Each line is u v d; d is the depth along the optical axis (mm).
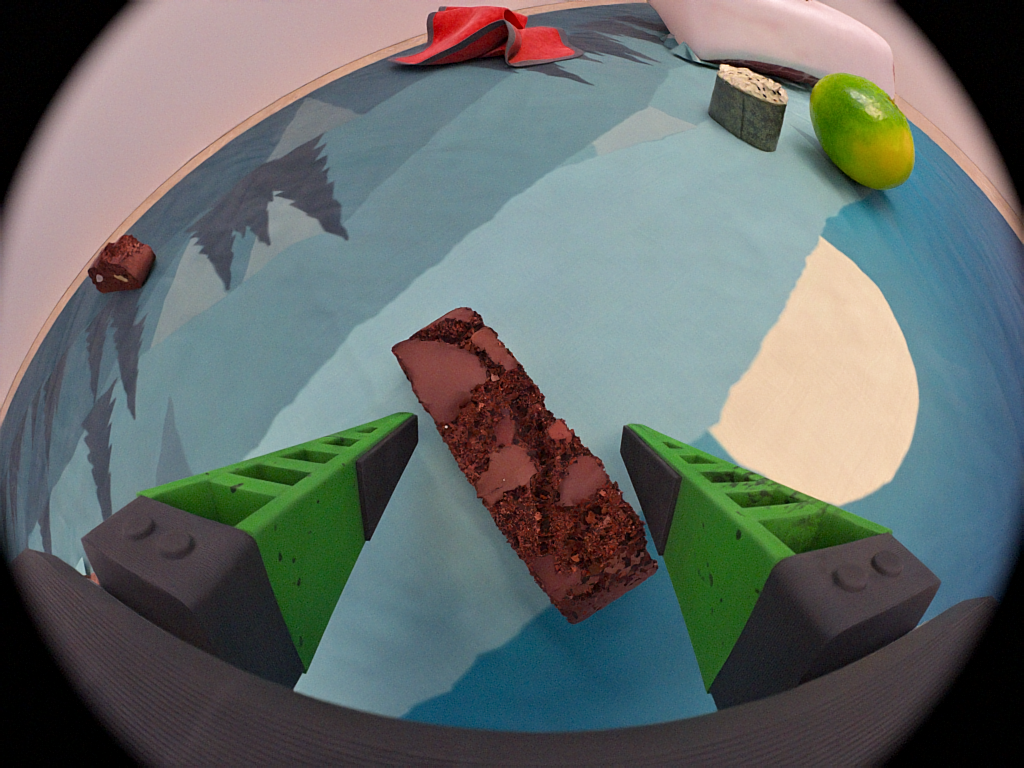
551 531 76
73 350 170
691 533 54
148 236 210
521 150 178
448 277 144
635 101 200
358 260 153
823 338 118
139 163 223
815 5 156
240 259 168
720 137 178
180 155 255
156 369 144
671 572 59
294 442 120
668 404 114
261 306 150
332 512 53
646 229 146
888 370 109
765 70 223
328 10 243
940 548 74
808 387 111
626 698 79
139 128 198
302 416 124
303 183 190
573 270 139
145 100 183
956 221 149
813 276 131
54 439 136
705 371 118
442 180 172
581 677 83
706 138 178
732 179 159
